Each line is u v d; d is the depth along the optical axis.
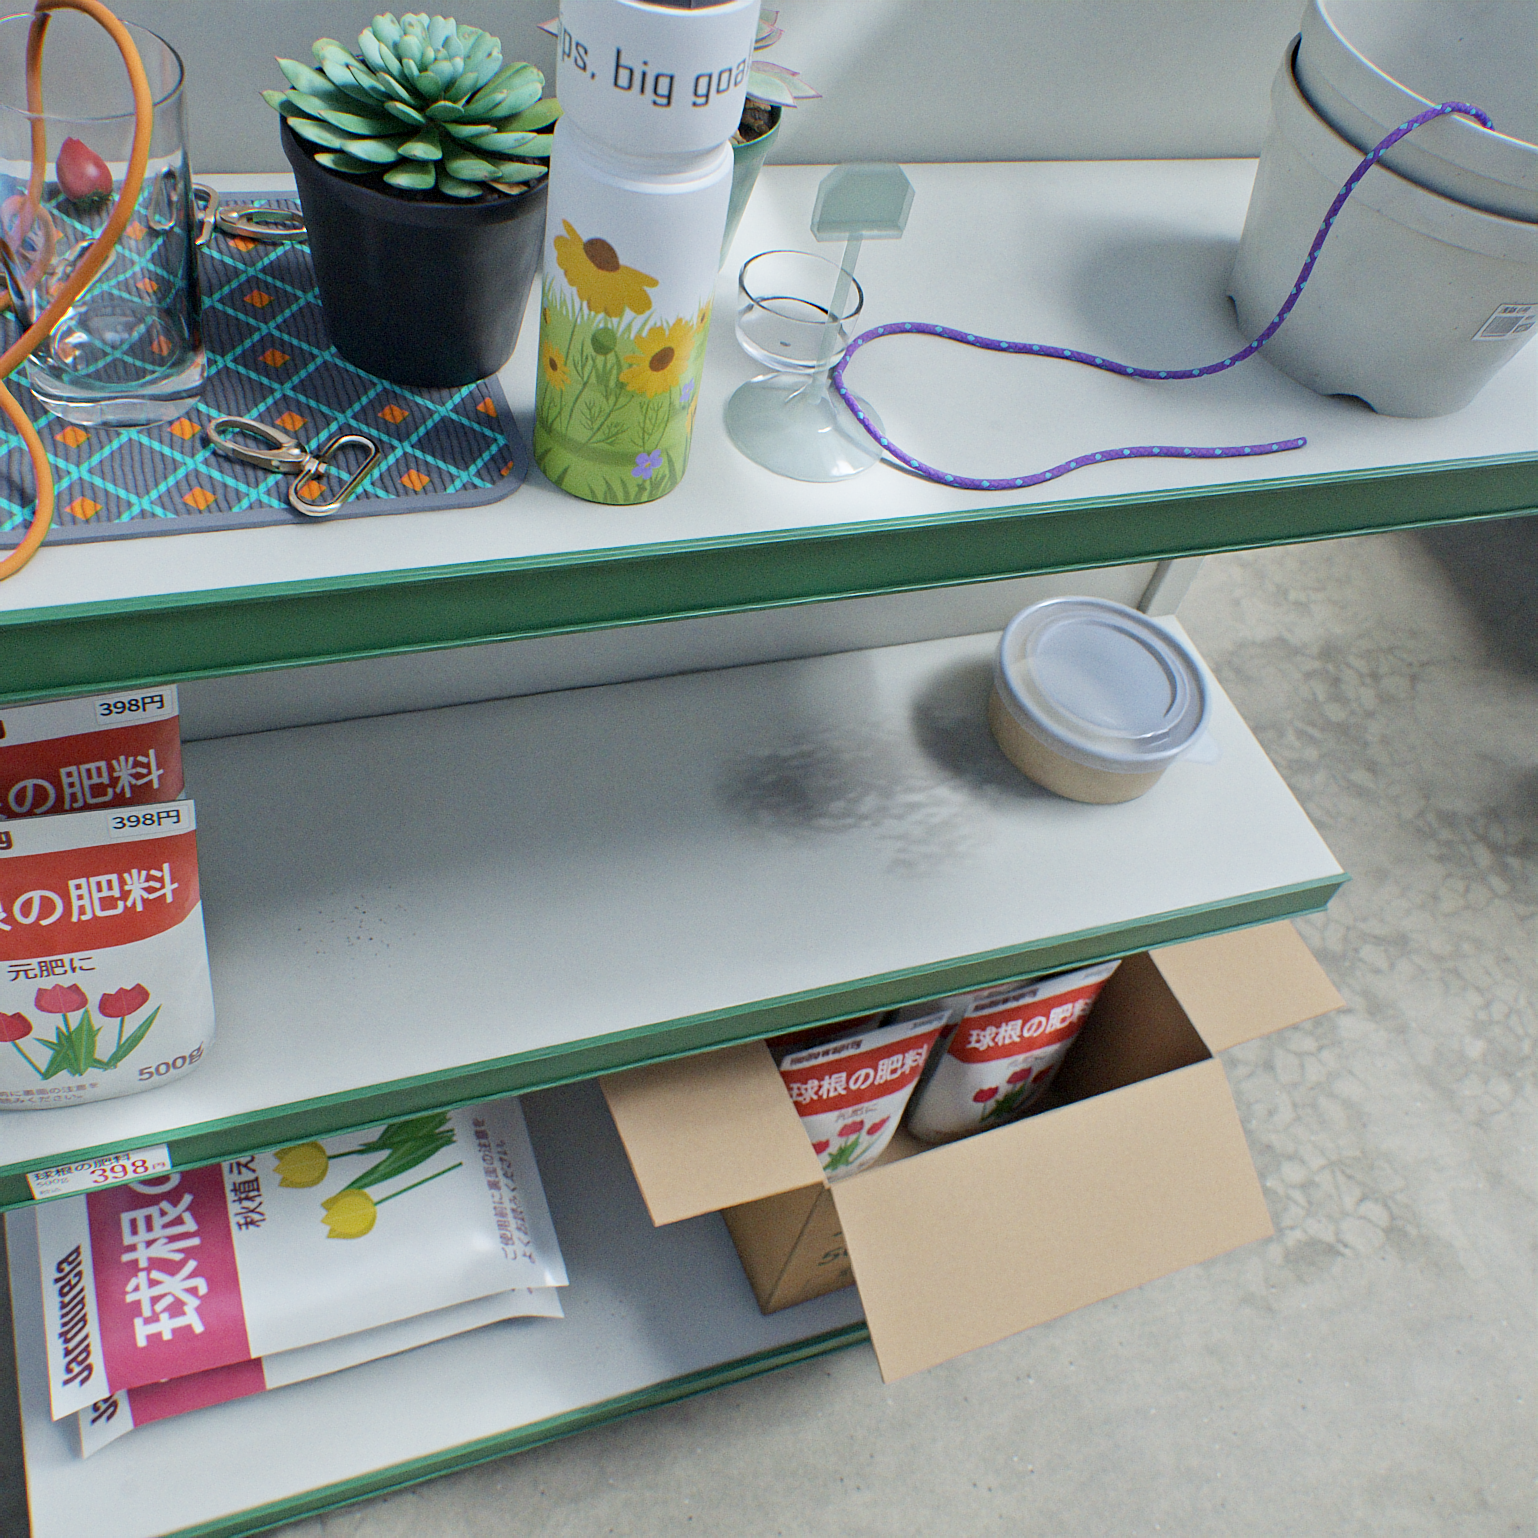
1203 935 1.081
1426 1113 1.628
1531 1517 1.381
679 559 0.614
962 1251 1.079
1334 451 0.739
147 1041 0.795
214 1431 1.108
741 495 0.638
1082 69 0.823
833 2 0.745
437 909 0.937
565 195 0.530
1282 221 0.731
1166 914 1.039
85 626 0.538
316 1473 1.104
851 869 1.016
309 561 0.570
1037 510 0.664
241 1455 1.102
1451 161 0.654
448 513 0.599
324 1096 0.847
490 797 0.995
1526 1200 1.585
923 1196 1.079
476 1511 1.220
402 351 0.618
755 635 1.091
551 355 0.580
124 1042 0.785
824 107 0.787
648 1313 1.220
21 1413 1.093
